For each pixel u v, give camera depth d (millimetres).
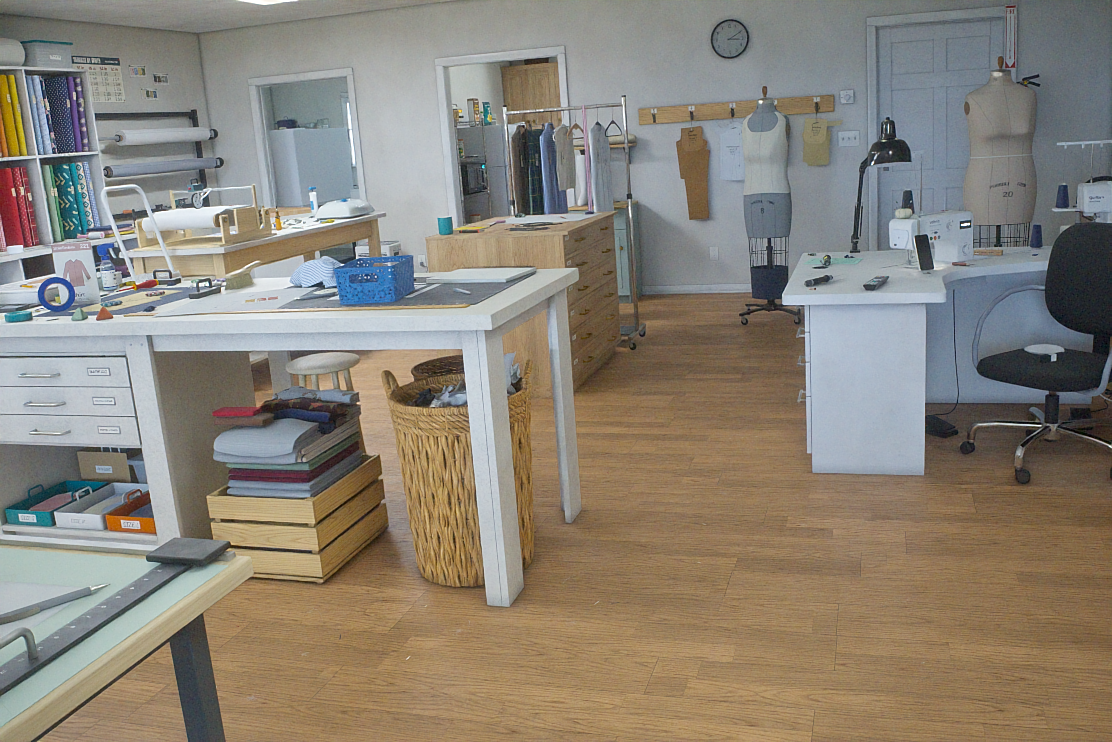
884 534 3439
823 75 7867
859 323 3895
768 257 7101
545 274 3584
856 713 2423
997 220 6219
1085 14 7243
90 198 7686
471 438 3016
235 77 9328
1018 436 4331
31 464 3839
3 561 1354
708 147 8252
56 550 1385
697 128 8203
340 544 3470
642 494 3988
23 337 3455
